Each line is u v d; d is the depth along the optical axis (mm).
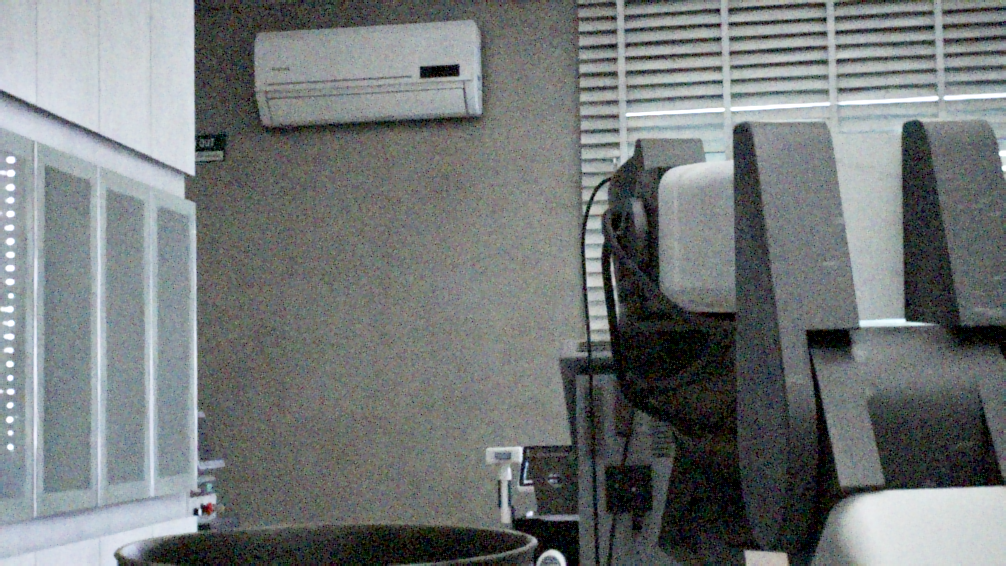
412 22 6015
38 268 3518
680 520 917
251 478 5974
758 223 551
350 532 918
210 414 6012
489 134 5945
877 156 589
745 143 566
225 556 897
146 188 4223
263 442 5978
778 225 546
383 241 5971
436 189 5958
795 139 560
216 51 6109
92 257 3833
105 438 3883
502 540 836
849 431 517
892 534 501
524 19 5958
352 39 5834
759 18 5761
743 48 5760
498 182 5928
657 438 2838
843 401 523
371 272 5968
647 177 785
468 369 5894
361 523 918
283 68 5858
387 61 5808
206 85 6105
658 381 827
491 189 5930
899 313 589
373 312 5957
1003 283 546
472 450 5871
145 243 4204
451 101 5824
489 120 5949
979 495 511
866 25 5708
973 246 550
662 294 738
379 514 5900
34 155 3519
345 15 6051
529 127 5927
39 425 3499
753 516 561
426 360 5917
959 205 556
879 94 5687
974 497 511
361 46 5827
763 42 5758
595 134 5821
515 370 5871
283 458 5963
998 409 526
